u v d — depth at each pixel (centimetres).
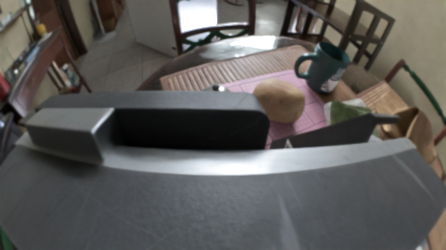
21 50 47.4
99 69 157.0
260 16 254.6
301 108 26.5
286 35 122.2
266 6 297.3
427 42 53.0
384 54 96.7
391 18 58.9
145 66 158.8
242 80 37.6
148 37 164.3
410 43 68.8
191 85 36.2
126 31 215.5
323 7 93.5
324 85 34.2
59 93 103.3
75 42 158.2
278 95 26.4
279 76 39.4
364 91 40.0
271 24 236.0
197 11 135.1
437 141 31.7
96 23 200.2
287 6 103.8
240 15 250.7
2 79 20.8
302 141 8.3
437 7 29.9
